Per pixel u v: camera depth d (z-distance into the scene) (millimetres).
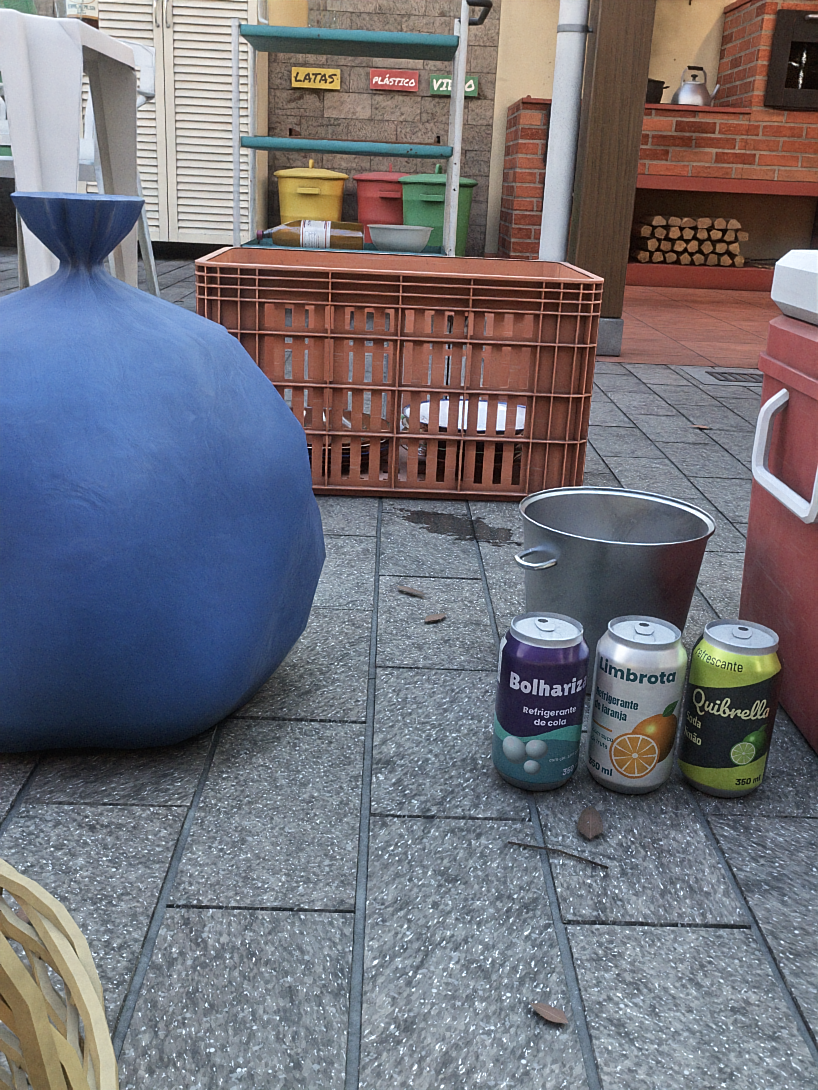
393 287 1420
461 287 1412
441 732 873
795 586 893
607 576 896
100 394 720
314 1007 578
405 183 4890
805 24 4715
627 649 760
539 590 945
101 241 774
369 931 639
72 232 762
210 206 5157
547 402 1476
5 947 298
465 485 1512
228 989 588
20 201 751
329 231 3306
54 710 742
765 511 966
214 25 4902
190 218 5166
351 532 1356
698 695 781
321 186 5173
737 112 4838
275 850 711
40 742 778
